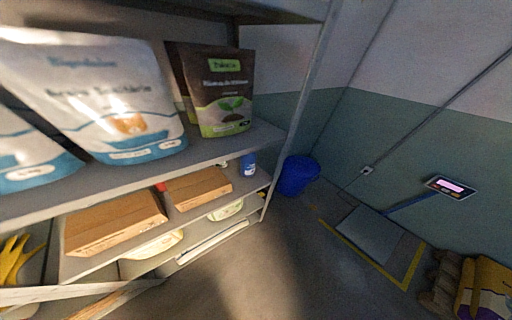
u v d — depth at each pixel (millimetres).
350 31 909
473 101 893
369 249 1306
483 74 816
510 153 883
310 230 1485
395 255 1362
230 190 745
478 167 1002
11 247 489
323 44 343
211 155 433
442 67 918
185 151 438
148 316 941
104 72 253
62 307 629
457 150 1036
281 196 1796
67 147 398
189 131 535
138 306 972
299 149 1801
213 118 457
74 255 452
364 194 1760
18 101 309
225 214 925
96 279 708
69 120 266
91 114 271
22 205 268
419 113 1089
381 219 1561
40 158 285
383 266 1281
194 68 351
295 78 934
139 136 340
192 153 433
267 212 1606
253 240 1362
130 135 326
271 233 1428
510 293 947
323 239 1424
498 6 714
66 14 363
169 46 395
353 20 862
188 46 322
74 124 273
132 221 517
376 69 1150
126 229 504
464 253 1295
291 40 737
